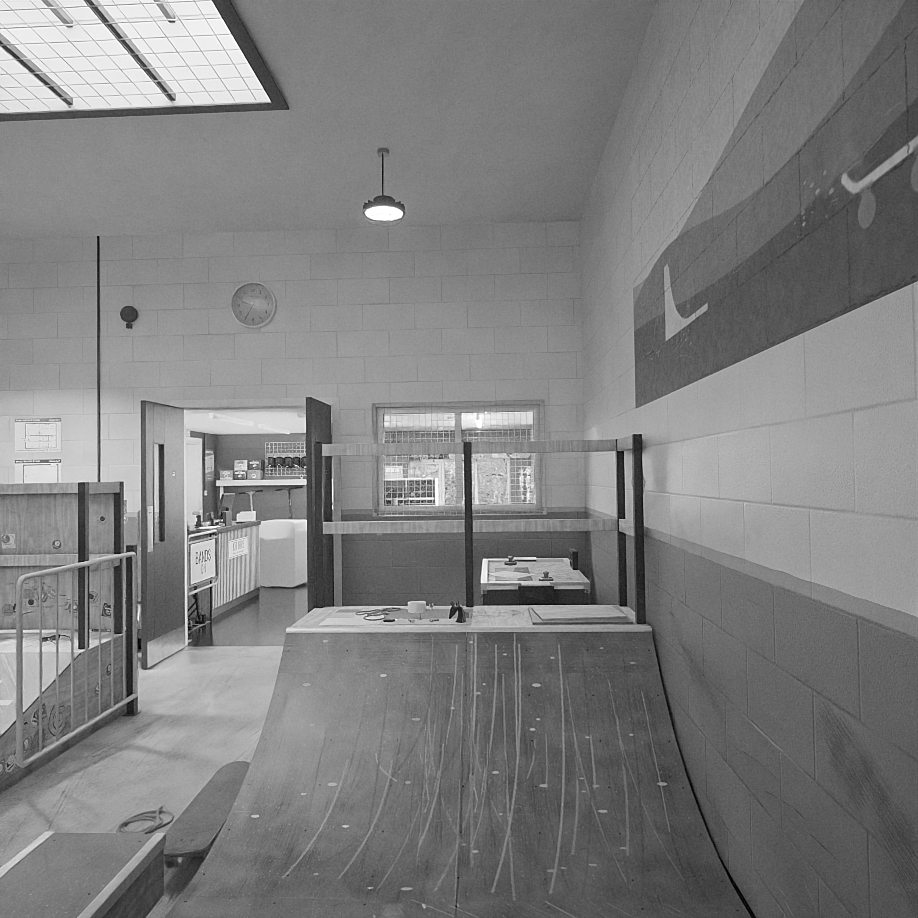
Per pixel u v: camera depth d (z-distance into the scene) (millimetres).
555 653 3328
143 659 5321
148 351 6068
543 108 4086
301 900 2234
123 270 6096
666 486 3134
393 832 2576
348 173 4923
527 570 4877
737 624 2253
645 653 3306
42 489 4377
